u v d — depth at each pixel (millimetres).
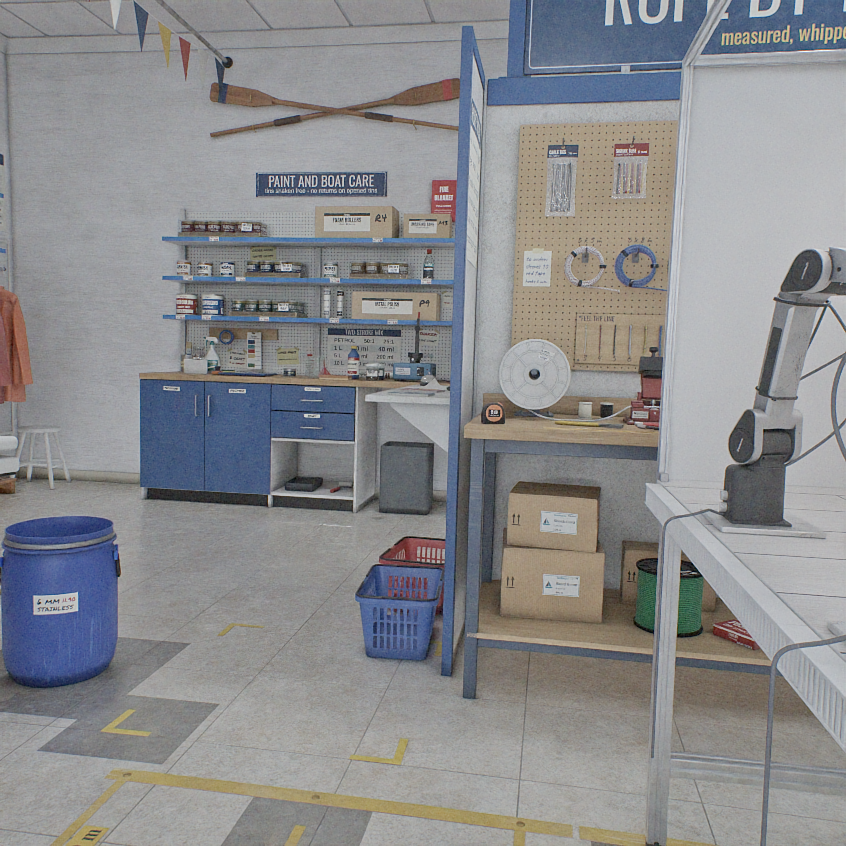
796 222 1656
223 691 2517
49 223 6144
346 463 5871
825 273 1105
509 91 2923
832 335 1666
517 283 2968
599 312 2926
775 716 2461
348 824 1836
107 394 6188
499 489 3069
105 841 1758
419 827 1832
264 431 5338
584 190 2897
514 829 1834
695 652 2379
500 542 3086
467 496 3028
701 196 1677
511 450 2422
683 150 1660
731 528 1215
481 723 2346
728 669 2368
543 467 3032
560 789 2007
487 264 3001
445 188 5557
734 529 1214
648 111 2855
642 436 2317
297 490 5450
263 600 3423
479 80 2799
